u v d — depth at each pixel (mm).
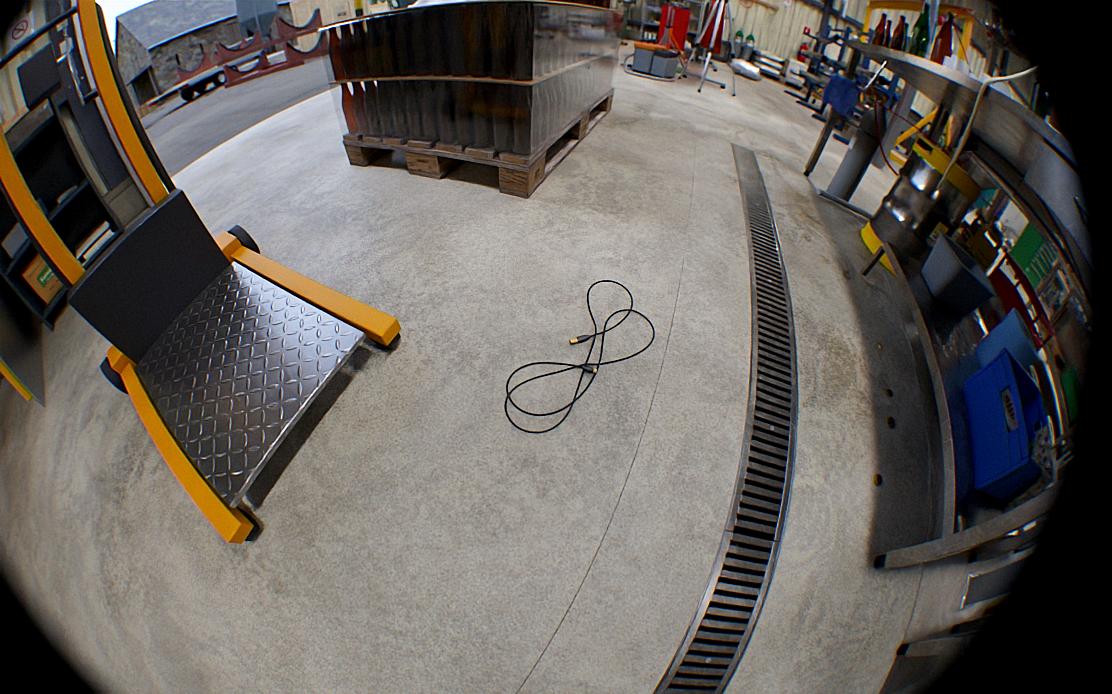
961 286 416
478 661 309
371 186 1112
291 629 305
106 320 409
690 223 968
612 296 769
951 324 448
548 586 396
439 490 498
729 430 549
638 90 2106
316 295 663
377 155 1249
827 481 448
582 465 526
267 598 334
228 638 253
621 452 538
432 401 604
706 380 622
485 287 787
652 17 5194
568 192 1060
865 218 1128
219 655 217
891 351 631
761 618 303
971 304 409
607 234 918
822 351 651
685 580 381
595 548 433
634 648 313
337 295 662
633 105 1799
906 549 231
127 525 331
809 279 819
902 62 414
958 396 316
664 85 2347
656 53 2351
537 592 390
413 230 932
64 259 300
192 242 587
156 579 278
